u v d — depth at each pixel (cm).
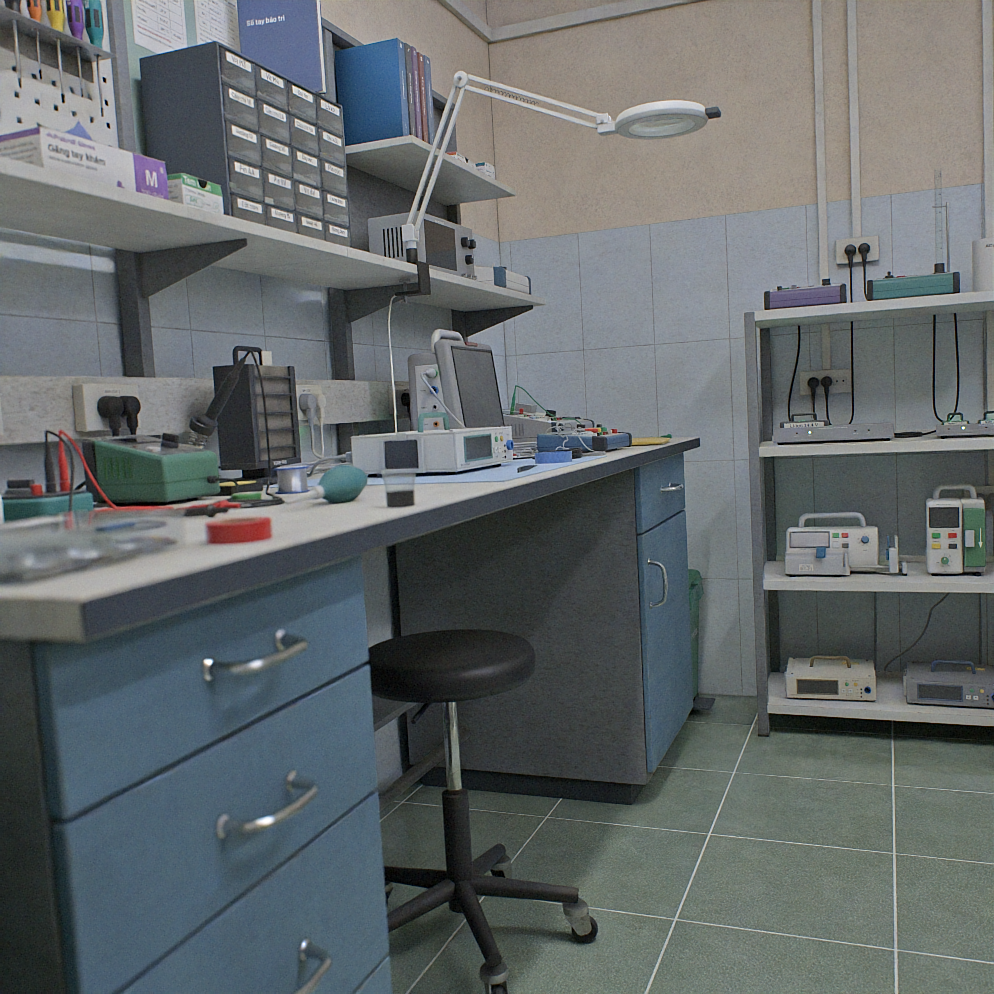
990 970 170.9
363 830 111.5
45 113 156.9
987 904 192.6
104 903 74.9
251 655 92.7
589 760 251.2
